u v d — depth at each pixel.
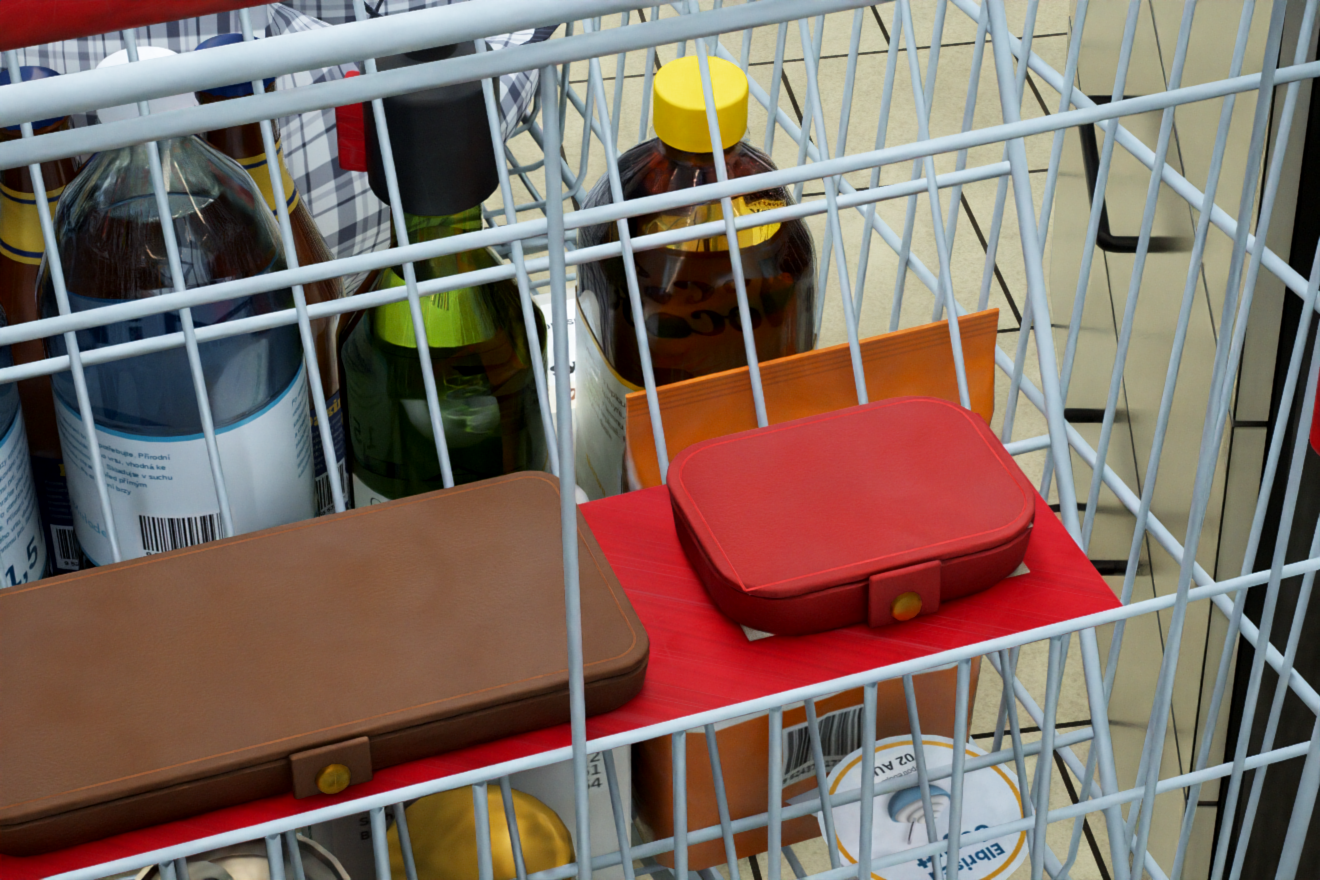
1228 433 1.369
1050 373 0.950
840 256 0.925
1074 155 2.111
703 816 1.071
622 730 0.819
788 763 1.070
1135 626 1.721
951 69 2.583
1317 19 1.231
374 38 0.652
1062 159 2.202
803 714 1.057
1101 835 1.823
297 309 0.879
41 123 1.016
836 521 0.854
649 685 0.834
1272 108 1.257
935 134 2.496
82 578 0.845
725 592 0.842
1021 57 1.015
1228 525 1.392
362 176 1.166
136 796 0.779
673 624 0.855
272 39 0.648
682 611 0.860
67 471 1.017
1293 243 1.298
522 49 0.670
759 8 0.684
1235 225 0.921
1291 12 1.229
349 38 0.650
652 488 0.907
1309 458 1.367
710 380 0.975
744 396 0.986
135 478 0.987
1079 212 2.071
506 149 1.435
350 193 1.163
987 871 1.013
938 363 1.009
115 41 1.097
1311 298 0.885
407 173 0.966
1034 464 2.126
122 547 1.013
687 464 0.877
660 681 0.835
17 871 0.779
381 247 1.199
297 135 1.132
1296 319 1.321
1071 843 1.083
